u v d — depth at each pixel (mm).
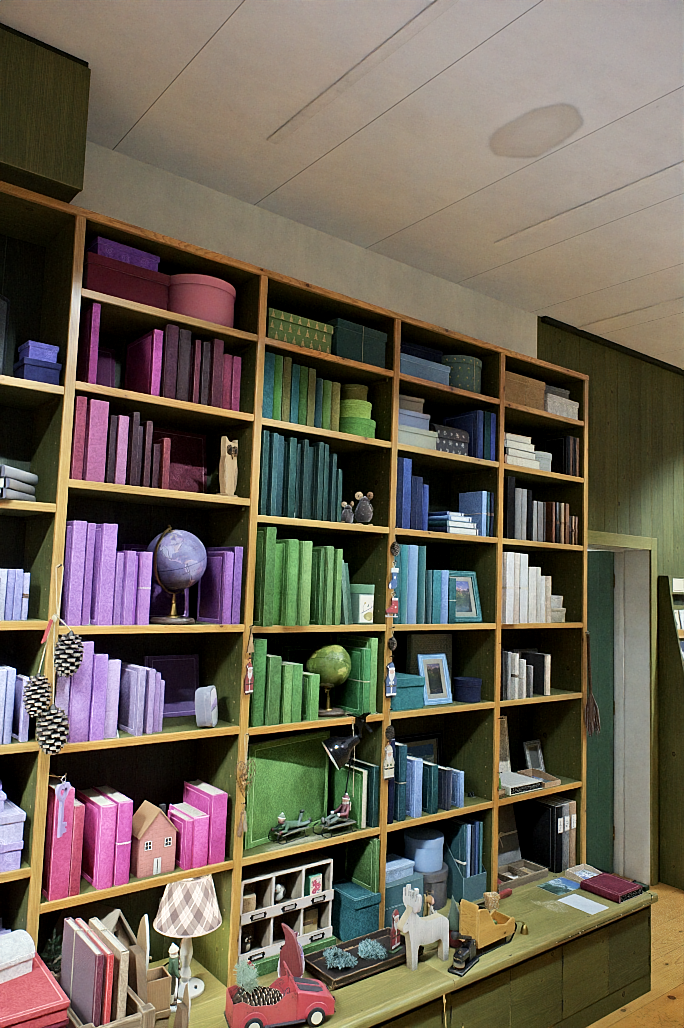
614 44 2154
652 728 4797
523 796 3538
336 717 2920
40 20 2136
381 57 2226
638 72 2267
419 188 2968
